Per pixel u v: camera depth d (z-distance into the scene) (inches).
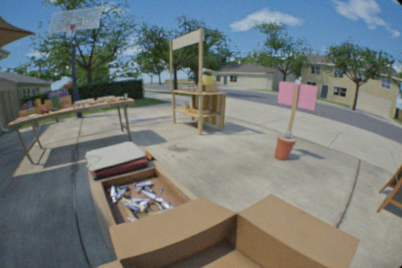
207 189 50.04
